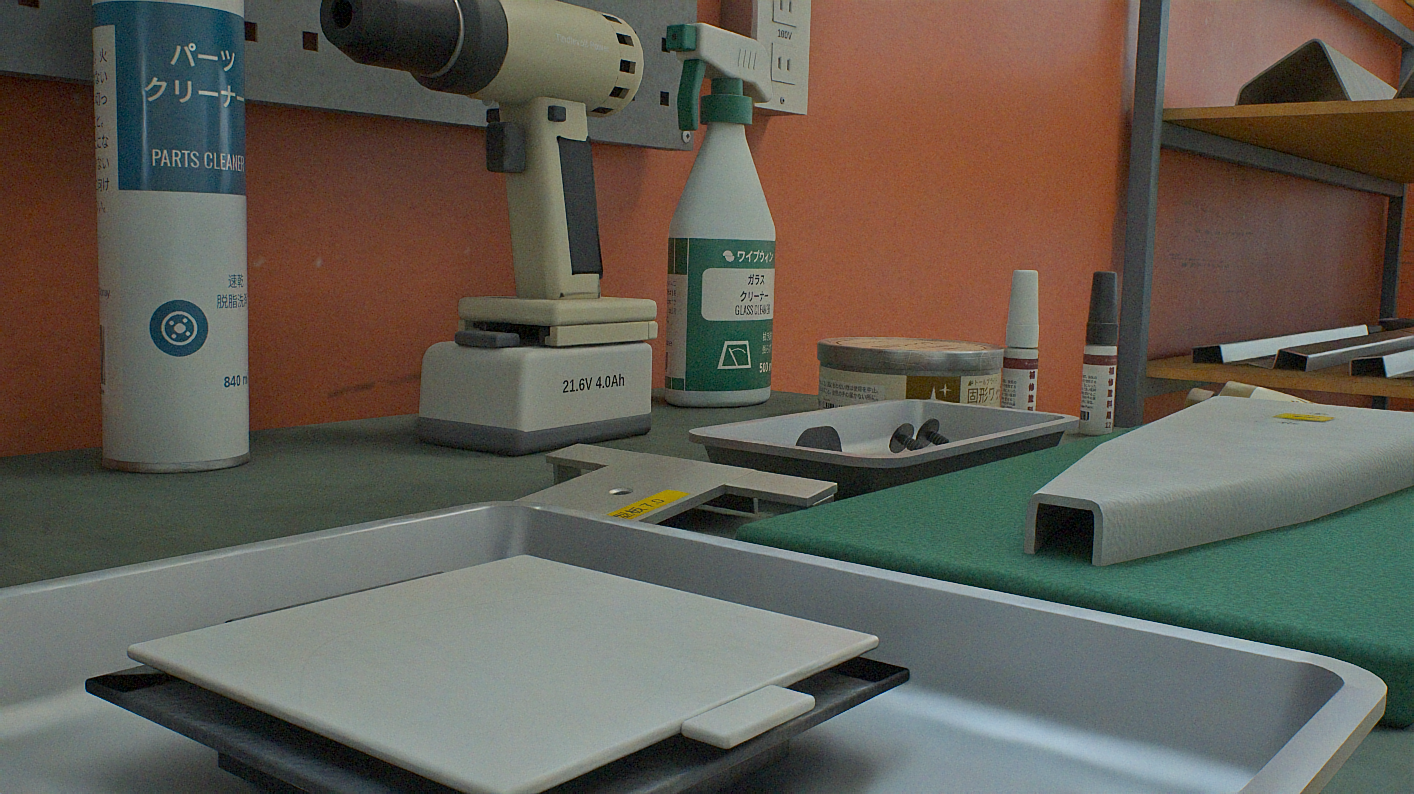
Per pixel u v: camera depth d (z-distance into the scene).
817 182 1.193
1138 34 1.729
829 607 0.333
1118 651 0.288
